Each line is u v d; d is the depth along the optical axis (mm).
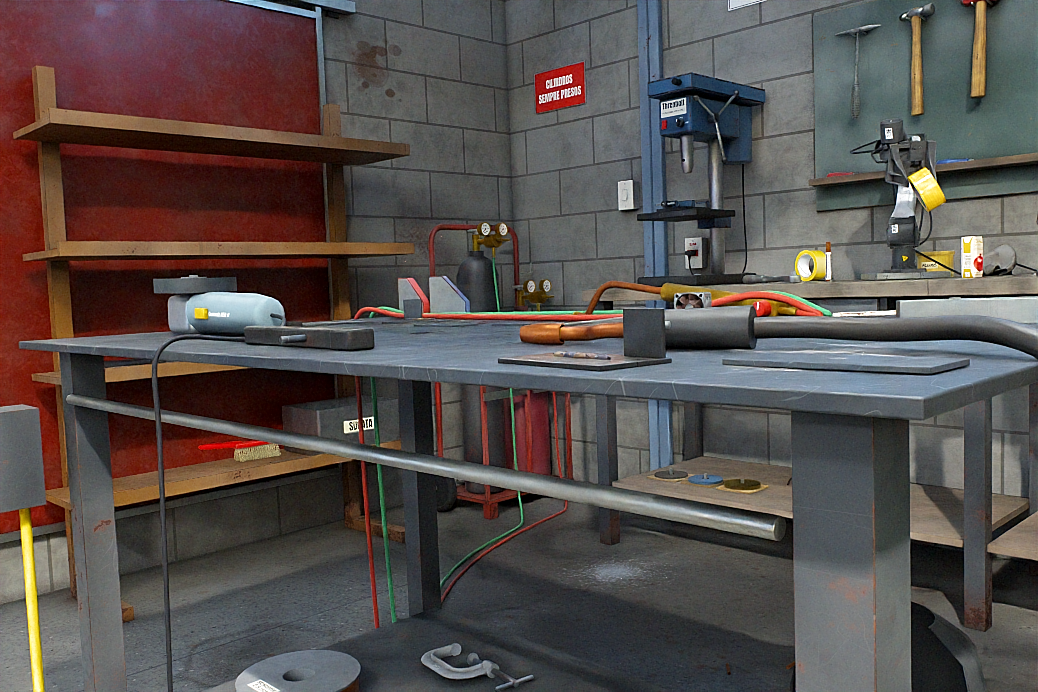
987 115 2721
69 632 2491
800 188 3187
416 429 1876
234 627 2481
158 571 3013
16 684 2166
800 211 3194
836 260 3113
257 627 2475
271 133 2843
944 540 2323
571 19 3871
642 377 568
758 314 1203
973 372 527
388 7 3686
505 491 3651
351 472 3457
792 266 3232
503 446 3648
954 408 464
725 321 744
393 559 3046
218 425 1034
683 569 2827
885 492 514
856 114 2954
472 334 1131
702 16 3414
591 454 3981
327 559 3075
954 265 2840
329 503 3544
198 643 2377
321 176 3441
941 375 519
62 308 2715
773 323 736
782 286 2548
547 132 4019
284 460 3009
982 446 2226
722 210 2976
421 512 1890
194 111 3084
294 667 1509
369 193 3642
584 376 590
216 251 2724
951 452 2890
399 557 3066
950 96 2791
